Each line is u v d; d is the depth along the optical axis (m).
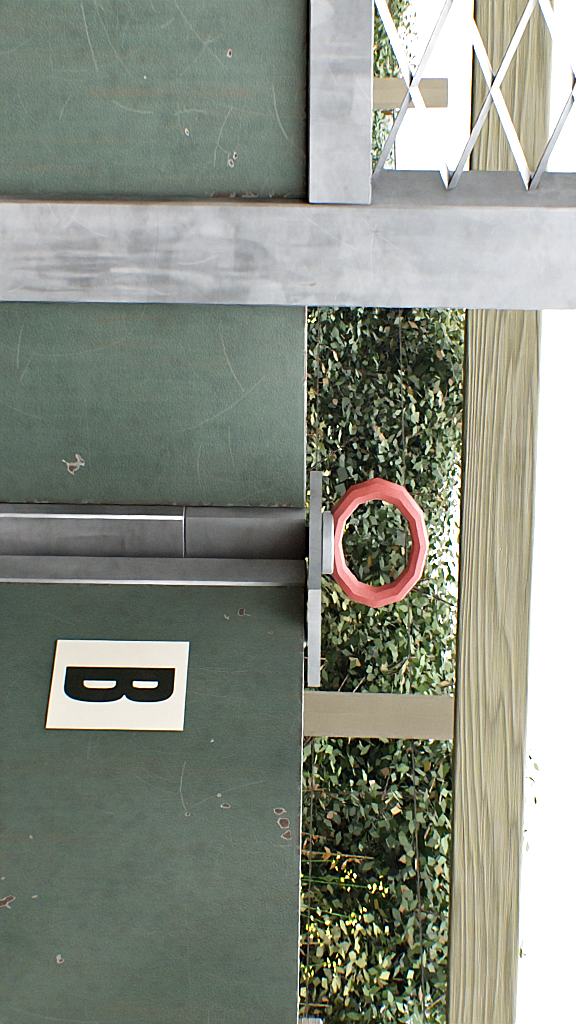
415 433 23.651
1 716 1.307
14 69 1.338
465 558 3.265
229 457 1.406
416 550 1.432
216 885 1.213
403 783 20.373
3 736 1.295
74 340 1.385
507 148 3.092
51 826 1.244
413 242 1.359
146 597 1.384
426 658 21.317
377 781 20.320
